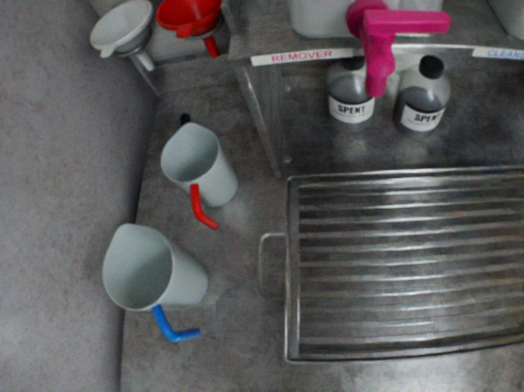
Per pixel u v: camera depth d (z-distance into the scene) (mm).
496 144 470
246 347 441
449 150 485
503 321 373
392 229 430
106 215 502
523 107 482
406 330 403
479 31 242
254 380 422
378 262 419
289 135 552
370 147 515
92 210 468
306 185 486
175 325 472
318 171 518
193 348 454
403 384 379
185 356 452
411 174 452
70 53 408
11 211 314
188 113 615
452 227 412
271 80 456
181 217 536
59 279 385
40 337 334
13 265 310
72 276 411
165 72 587
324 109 558
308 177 483
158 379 445
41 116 362
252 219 510
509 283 366
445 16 170
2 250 297
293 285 431
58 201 395
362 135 525
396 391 378
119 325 507
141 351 466
